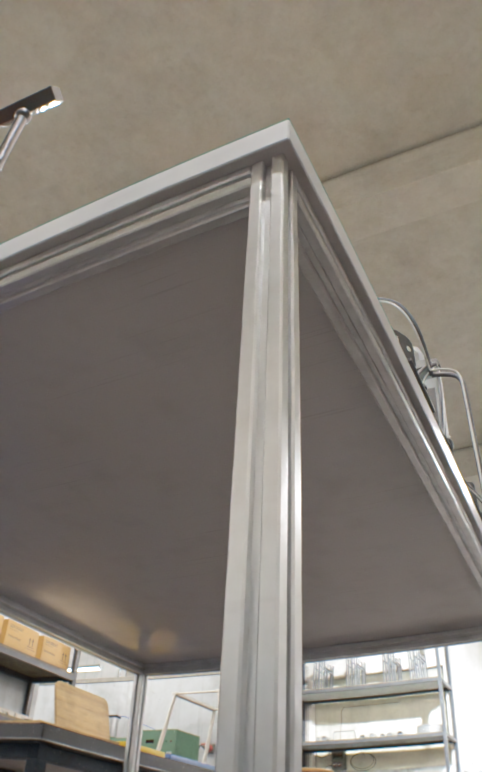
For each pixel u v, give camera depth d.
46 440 0.923
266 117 4.061
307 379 0.796
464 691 10.425
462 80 3.802
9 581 1.370
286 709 0.297
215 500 1.041
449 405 6.326
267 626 0.307
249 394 0.403
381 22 3.557
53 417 0.878
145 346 0.759
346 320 0.681
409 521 1.079
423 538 1.129
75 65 3.812
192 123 4.109
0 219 4.742
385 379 0.743
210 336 0.742
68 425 0.891
